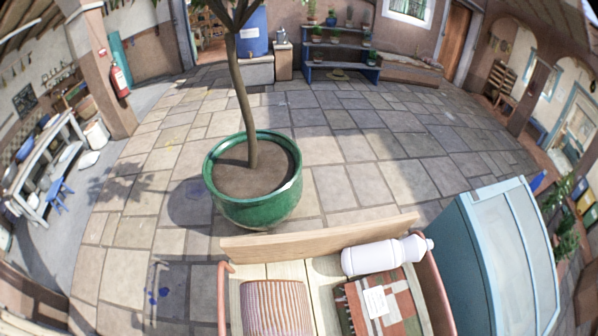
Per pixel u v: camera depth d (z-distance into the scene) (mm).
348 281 486
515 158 1768
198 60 3997
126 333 621
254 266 542
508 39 2074
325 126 1905
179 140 1779
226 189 862
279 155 1009
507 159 1729
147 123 2070
